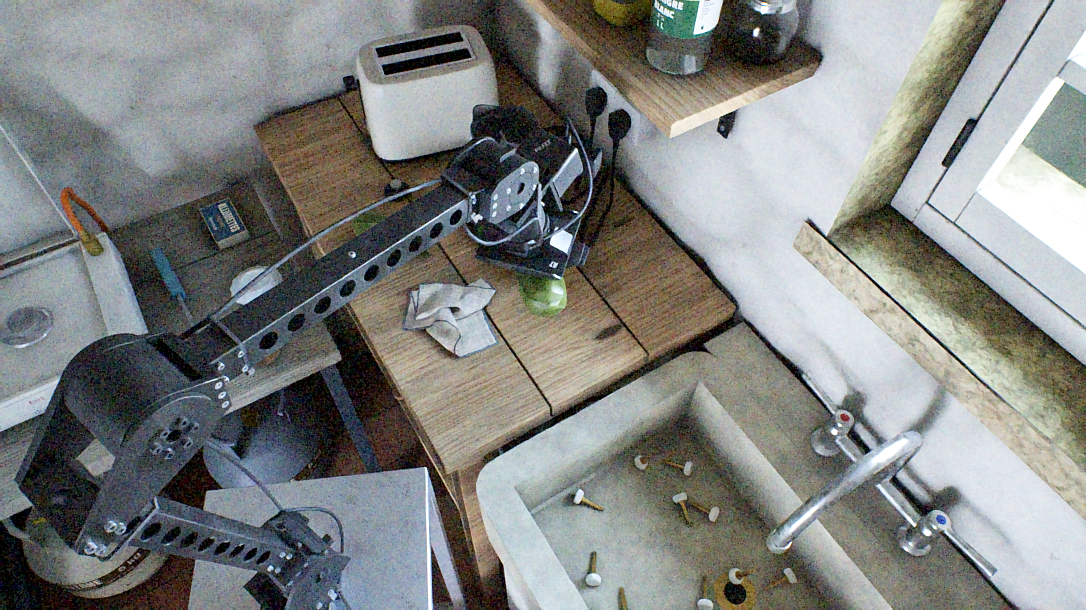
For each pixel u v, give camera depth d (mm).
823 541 1087
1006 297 949
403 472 1071
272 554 766
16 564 1735
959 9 759
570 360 1210
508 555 1066
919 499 1097
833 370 1148
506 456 1130
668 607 1130
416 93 1355
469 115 1434
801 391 1204
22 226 1345
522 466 1121
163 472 523
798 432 1160
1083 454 829
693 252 1363
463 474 1186
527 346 1226
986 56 837
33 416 1228
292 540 805
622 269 1325
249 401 1302
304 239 1881
